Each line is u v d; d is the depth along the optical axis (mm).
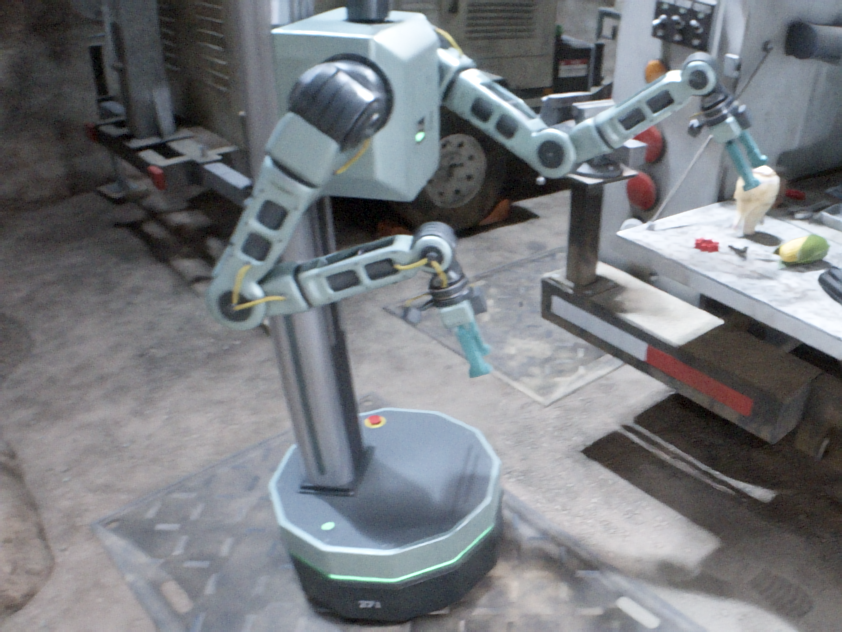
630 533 1940
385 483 1526
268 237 907
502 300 2780
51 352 1967
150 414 1867
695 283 1365
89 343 2047
